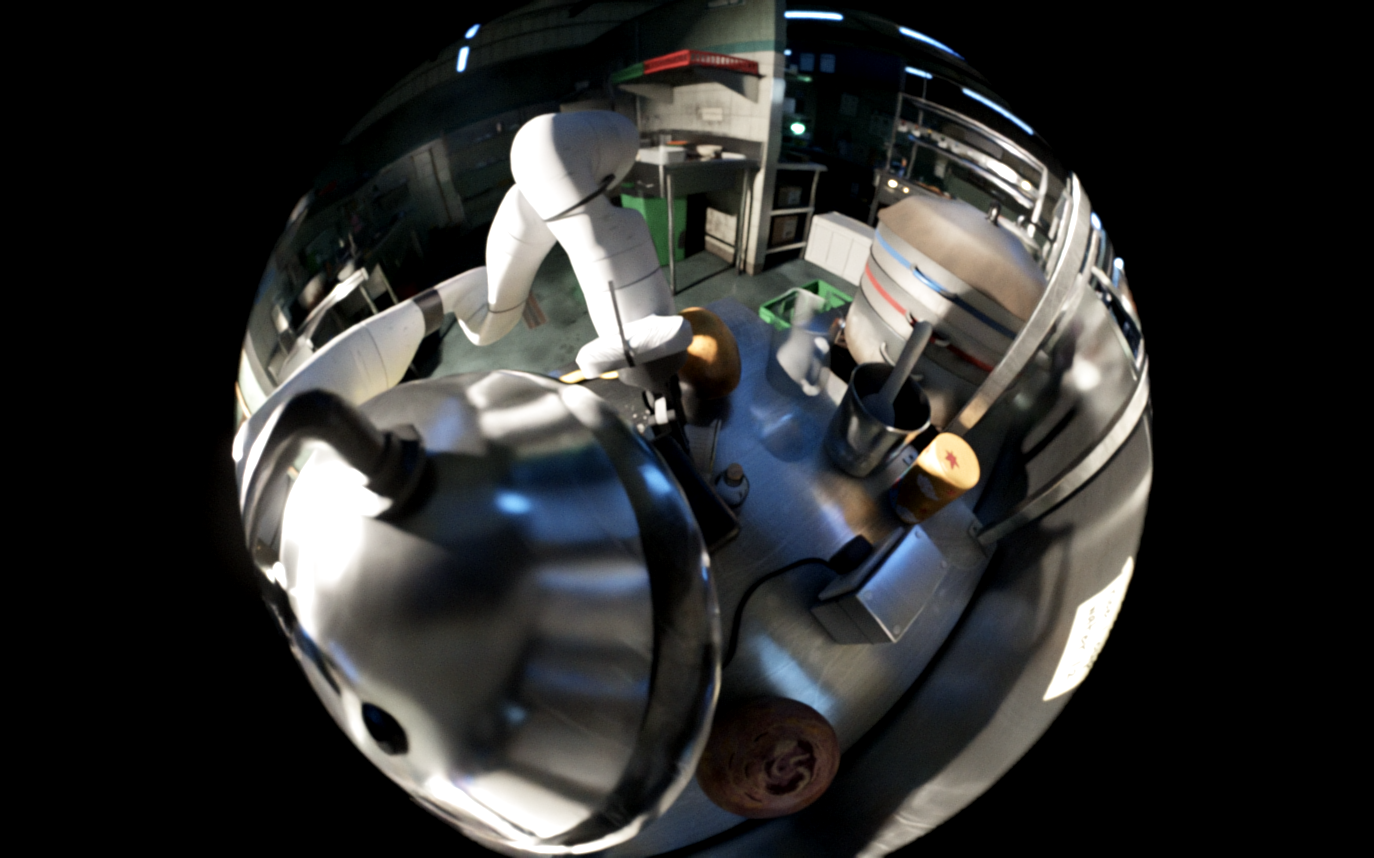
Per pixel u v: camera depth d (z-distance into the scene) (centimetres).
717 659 11.4
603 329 26.1
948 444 30.9
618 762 7.0
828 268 239.8
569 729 6.7
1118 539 7.4
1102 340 23.5
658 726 9.3
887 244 47.8
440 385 12.8
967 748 9.5
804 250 263.4
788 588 33.7
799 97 394.5
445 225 294.4
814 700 25.9
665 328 22.5
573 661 7.9
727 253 235.1
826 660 28.5
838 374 78.8
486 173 279.2
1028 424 56.0
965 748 9.7
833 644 29.5
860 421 35.0
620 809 6.7
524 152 14.0
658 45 127.0
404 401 11.4
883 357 54.2
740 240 202.8
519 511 9.6
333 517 6.4
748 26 77.3
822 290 185.0
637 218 21.2
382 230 193.3
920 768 11.7
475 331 37.2
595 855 11.4
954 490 28.6
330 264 113.3
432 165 217.7
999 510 43.9
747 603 32.8
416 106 124.0
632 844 13.9
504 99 206.0
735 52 101.5
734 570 35.1
